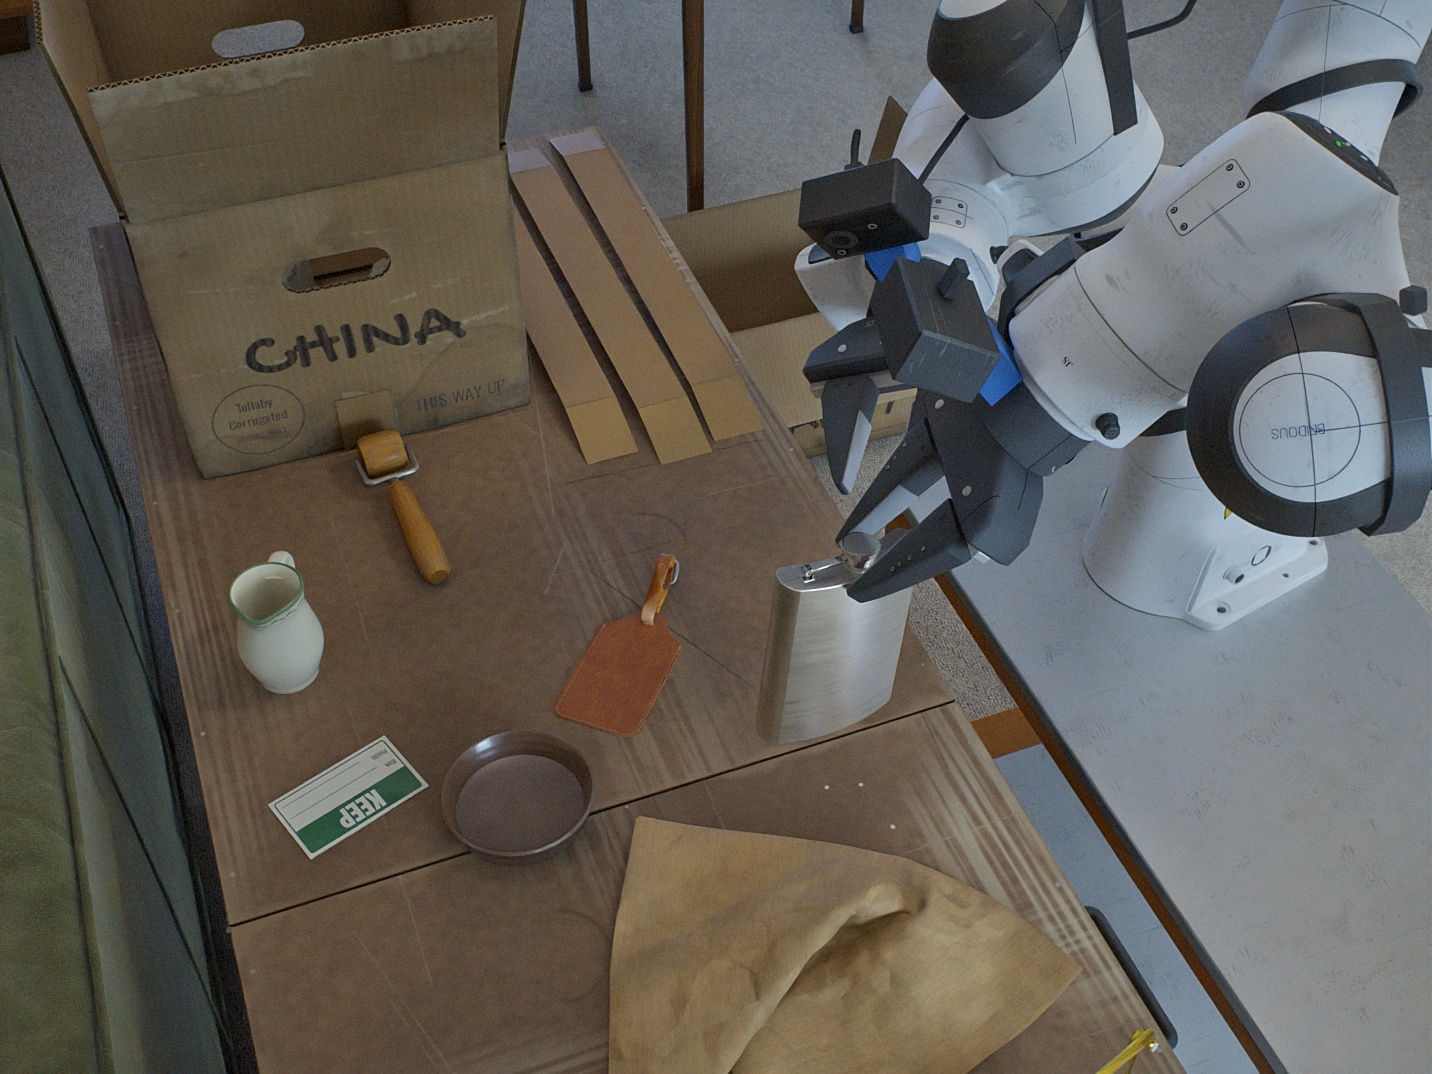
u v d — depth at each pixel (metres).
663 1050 1.071
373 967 1.135
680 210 3.050
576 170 1.786
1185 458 1.386
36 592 1.335
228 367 1.396
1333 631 1.482
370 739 1.272
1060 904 1.169
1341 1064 1.194
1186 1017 1.568
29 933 1.090
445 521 1.436
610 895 1.175
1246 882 1.300
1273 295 0.789
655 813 1.224
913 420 0.981
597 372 1.551
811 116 3.274
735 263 2.658
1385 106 1.253
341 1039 1.098
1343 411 0.692
